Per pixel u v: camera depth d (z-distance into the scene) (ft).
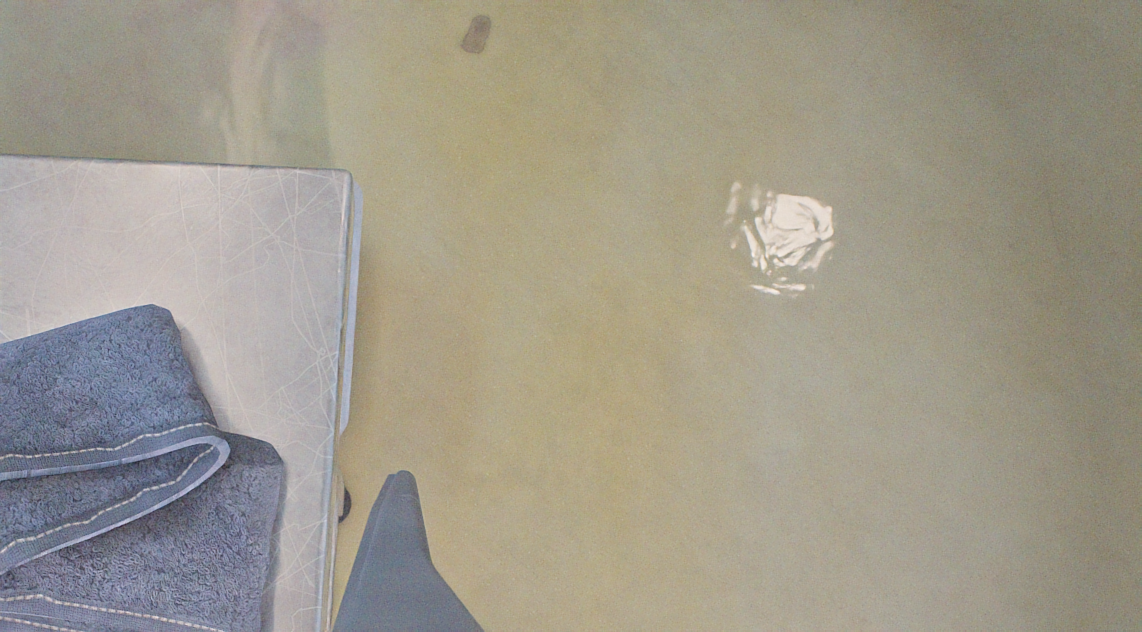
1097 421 4.055
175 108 4.386
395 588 0.308
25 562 1.114
